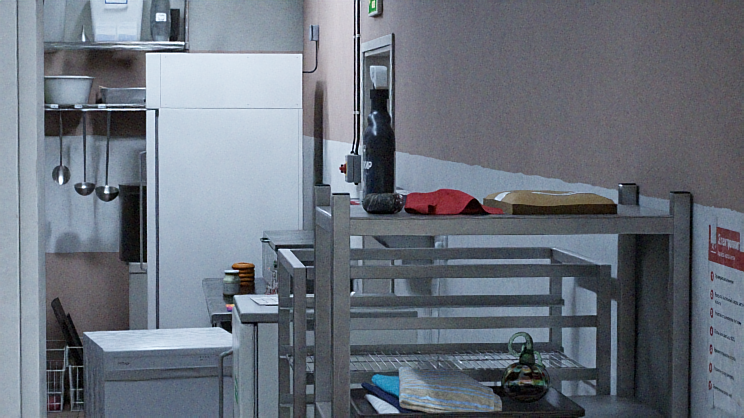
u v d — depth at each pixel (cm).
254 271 953.7
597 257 385.0
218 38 1169.1
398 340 550.2
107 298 1169.8
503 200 326.2
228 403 758.0
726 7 296.4
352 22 871.9
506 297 401.8
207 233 1009.2
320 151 1050.0
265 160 1010.7
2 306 196.2
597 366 360.9
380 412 321.9
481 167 523.5
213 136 1006.7
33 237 197.1
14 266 196.1
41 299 202.2
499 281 496.6
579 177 401.1
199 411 754.6
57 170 1117.0
